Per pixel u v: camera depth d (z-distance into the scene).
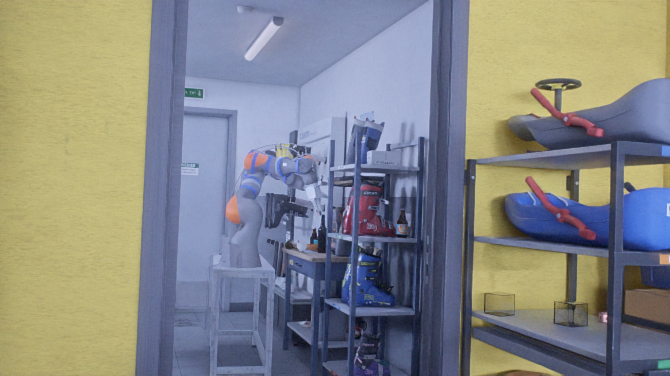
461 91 2.404
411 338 4.004
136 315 2.045
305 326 4.910
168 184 2.155
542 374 2.389
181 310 6.764
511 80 2.488
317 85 6.389
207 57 5.780
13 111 1.947
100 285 2.014
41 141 1.969
